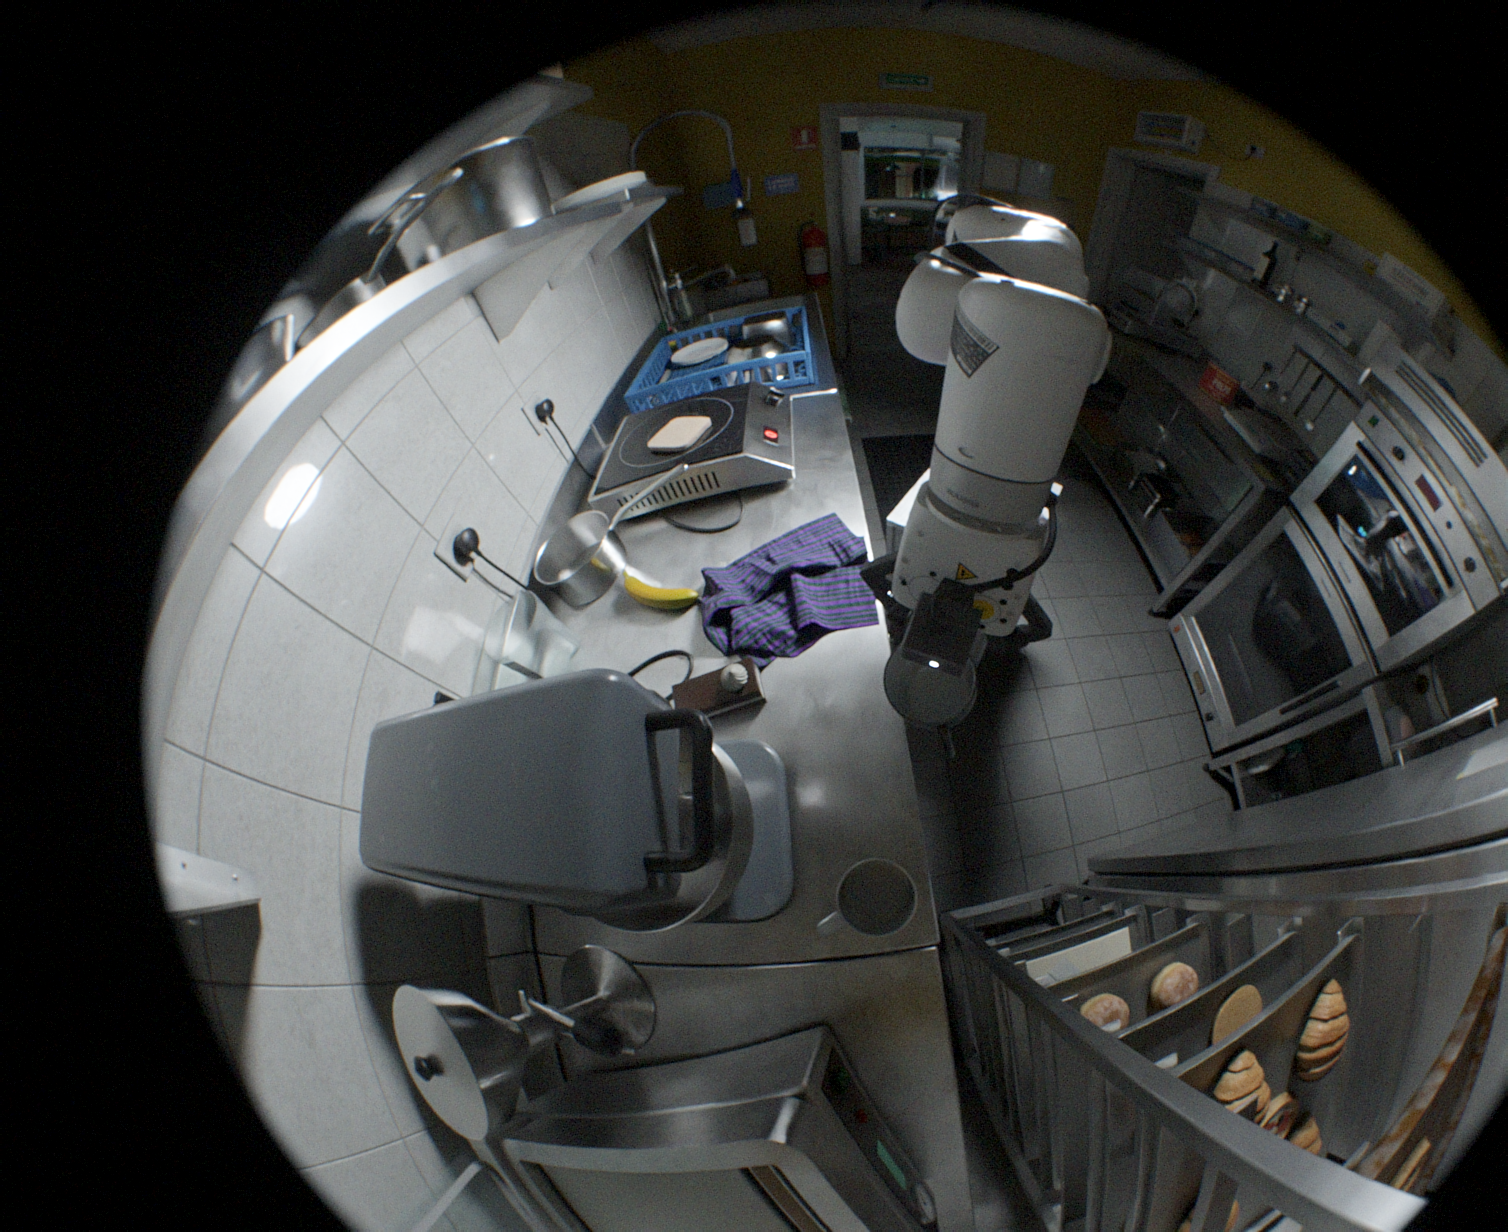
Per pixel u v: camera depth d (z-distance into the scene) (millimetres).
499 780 169
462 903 350
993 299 113
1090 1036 273
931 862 1322
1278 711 984
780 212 1171
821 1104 263
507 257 134
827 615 600
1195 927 516
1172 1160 167
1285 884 438
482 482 420
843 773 529
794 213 1196
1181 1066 202
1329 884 343
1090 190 869
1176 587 1395
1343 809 431
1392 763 505
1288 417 855
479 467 403
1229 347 943
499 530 487
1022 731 1460
